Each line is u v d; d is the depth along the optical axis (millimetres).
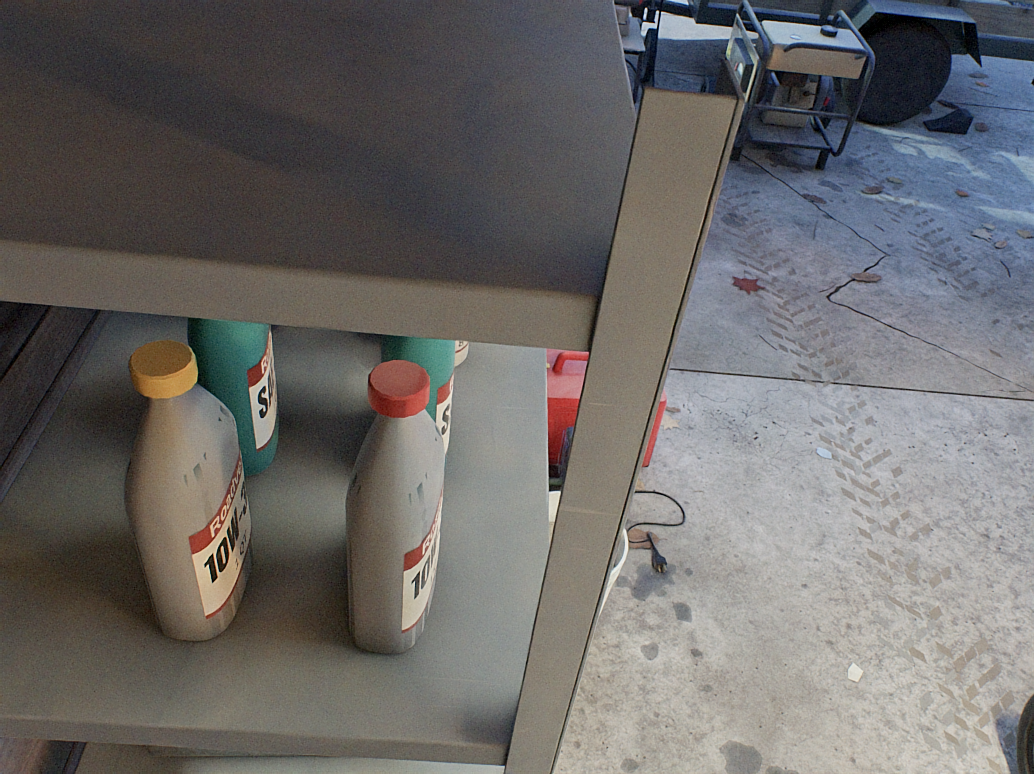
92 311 958
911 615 2331
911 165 4339
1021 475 2775
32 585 671
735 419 2829
